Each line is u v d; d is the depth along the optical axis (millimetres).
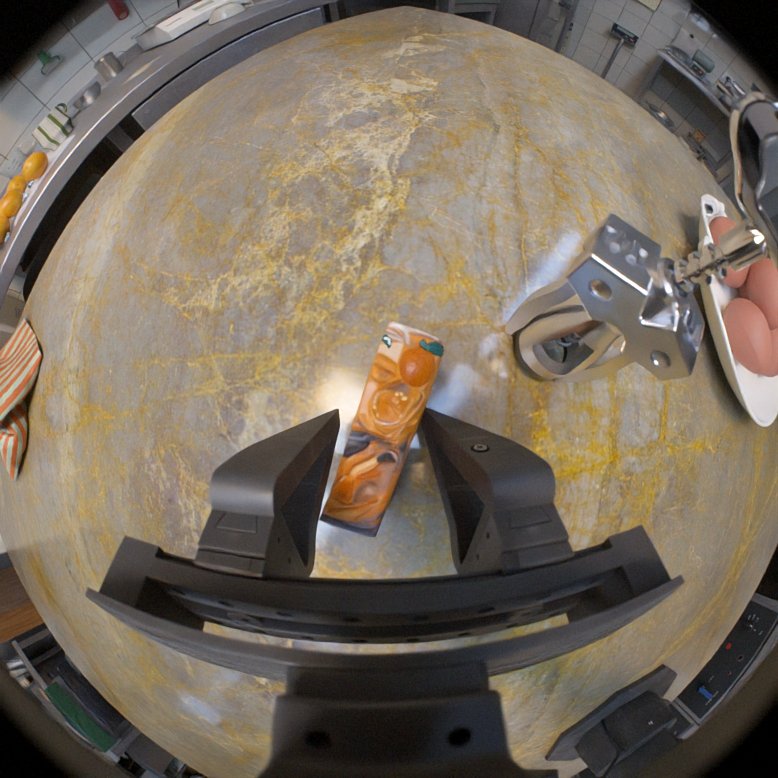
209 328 189
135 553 53
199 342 188
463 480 114
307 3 196
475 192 189
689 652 139
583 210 186
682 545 160
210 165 203
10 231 163
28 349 190
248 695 165
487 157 192
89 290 201
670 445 169
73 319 200
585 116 196
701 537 159
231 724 160
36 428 194
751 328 116
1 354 167
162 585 52
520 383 178
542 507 70
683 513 163
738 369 159
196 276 193
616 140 192
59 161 162
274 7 174
